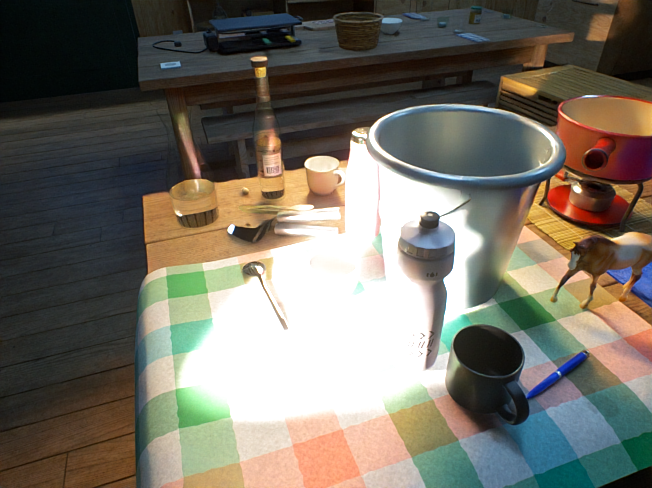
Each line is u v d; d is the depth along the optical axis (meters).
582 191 0.980
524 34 2.418
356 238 0.940
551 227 0.968
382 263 0.883
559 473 0.563
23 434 1.442
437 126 0.807
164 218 1.034
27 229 2.381
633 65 4.057
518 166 0.764
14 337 1.774
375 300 0.801
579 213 0.982
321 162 1.120
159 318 0.766
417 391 0.649
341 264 0.825
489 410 0.600
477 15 2.589
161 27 4.097
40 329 1.806
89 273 2.081
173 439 0.588
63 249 2.234
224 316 0.776
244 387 0.660
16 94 3.974
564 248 0.913
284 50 2.239
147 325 0.762
